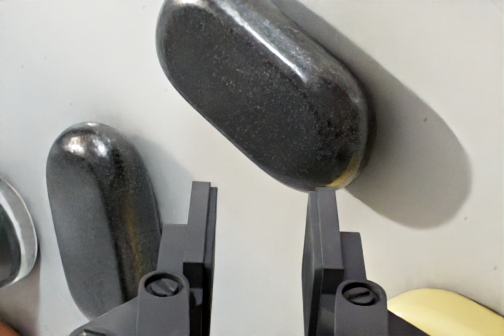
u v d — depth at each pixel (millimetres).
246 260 421
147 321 229
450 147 343
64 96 463
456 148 342
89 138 424
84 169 423
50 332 528
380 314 236
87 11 436
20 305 538
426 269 365
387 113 355
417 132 350
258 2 356
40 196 497
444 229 355
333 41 360
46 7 452
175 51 369
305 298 272
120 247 426
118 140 425
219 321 443
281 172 355
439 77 338
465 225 349
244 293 428
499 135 330
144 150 440
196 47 362
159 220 448
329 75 340
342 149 340
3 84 489
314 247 255
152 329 227
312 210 269
